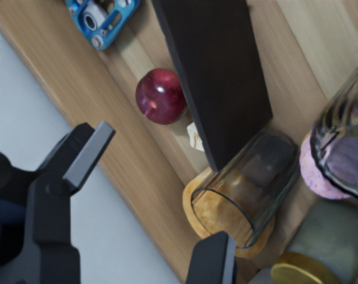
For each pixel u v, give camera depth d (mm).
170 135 485
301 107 333
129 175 484
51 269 104
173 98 380
